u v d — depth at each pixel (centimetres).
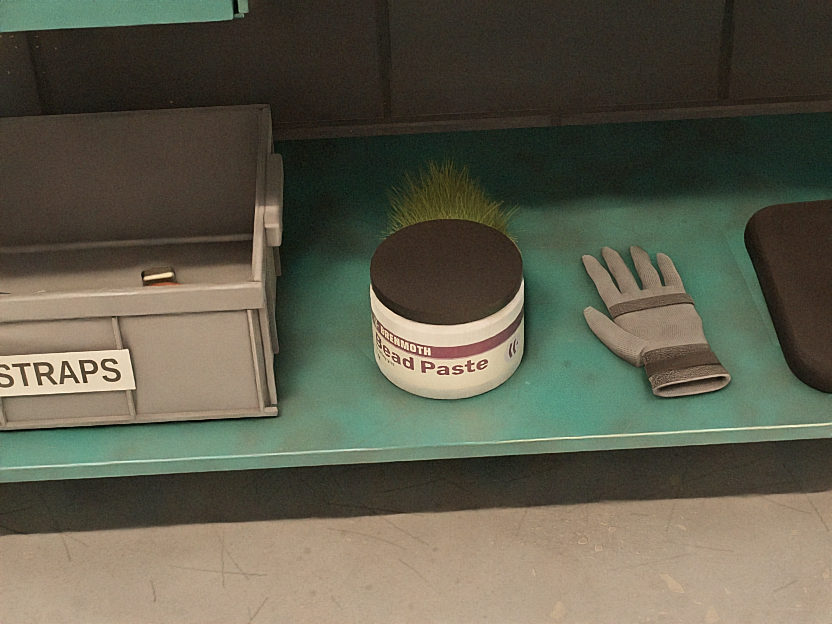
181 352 162.8
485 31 201.3
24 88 203.7
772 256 179.6
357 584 179.7
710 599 176.5
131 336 161.3
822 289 175.4
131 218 187.9
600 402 168.7
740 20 201.7
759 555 180.8
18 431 168.6
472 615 176.0
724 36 203.3
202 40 200.5
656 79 206.5
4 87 203.5
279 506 188.6
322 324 179.1
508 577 179.7
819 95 209.2
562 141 202.6
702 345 171.2
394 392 170.9
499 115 209.2
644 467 191.1
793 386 169.4
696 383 169.6
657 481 189.4
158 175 184.4
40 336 160.9
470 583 179.3
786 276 177.1
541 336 176.4
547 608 176.4
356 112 207.7
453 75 205.0
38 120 179.4
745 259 184.7
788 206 186.2
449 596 178.1
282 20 199.3
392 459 166.0
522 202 193.9
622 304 176.8
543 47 203.0
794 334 170.3
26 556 184.4
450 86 206.0
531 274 184.1
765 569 179.3
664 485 188.9
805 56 205.2
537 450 166.0
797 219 184.4
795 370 169.3
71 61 201.6
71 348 162.0
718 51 204.3
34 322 159.8
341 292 183.0
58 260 188.1
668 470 190.6
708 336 175.5
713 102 209.2
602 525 184.8
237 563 182.5
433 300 164.0
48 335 160.9
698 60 205.0
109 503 189.9
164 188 185.5
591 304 180.0
